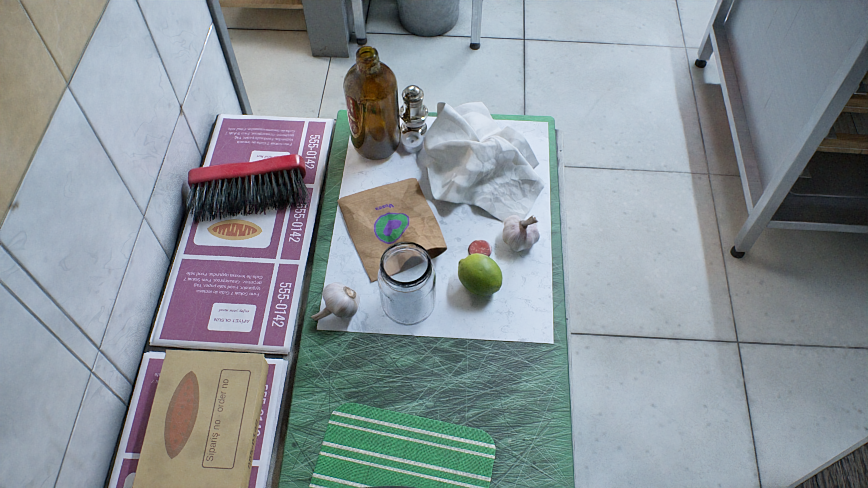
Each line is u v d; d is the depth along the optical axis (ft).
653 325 6.636
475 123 3.997
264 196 3.782
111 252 3.065
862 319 6.641
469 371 3.241
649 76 8.380
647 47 8.648
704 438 6.052
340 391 3.195
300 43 8.732
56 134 2.591
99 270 2.968
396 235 3.591
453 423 3.111
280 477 2.991
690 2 9.104
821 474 4.879
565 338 3.325
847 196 6.517
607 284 6.876
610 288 6.852
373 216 3.684
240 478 2.929
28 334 2.482
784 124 6.242
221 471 2.945
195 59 3.887
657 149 7.778
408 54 8.605
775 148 6.411
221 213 3.794
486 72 8.429
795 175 5.904
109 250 3.046
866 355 6.441
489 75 8.402
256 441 3.136
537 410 3.139
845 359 6.423
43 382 2.588
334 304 3.252
